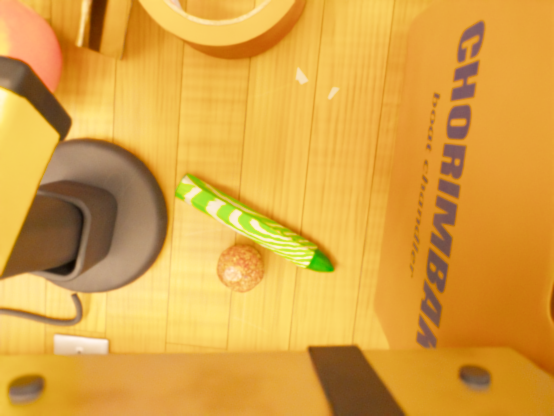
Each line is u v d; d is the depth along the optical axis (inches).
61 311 13.19
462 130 7.31
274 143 12.25
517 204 5.31
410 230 9.81
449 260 7.33
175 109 12.23
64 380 3.41
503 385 3.50
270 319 12.96
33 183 6.84
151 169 12.49
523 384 3.52
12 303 13.22
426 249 8.57
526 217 5.08
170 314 13.06
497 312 5.55
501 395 3.35
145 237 12.06
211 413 3.02
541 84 5.04
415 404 3.19
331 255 12.62
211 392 3.29
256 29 9.69
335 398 3.13
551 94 4.82
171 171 12.47
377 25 11.71
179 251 12.79
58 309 13.18
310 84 11.99
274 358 3.88
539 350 4.58
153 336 13.18
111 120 12.34
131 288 13.00
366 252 12.57
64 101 12.32
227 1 11.78
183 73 12.09
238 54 11.04
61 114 7.09
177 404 3.12
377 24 11.71
